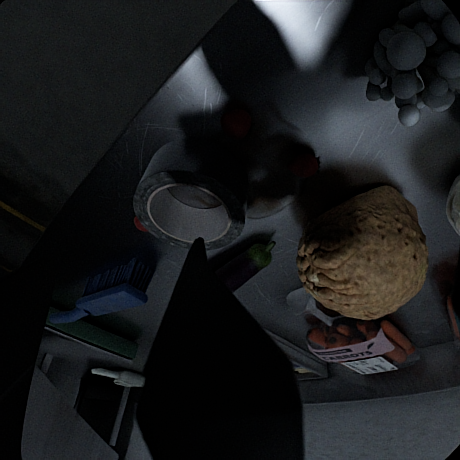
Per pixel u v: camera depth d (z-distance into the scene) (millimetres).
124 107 1178
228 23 177
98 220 362
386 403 596
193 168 220
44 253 452
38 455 843
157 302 539
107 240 396
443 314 446
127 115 1207
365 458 554
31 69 1068
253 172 271
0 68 1065
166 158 235
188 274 71
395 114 208
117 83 1096
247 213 317
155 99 226
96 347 667
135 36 948
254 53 190
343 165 252
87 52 1004
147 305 557
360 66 186
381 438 558
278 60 192
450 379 494
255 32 179
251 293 462
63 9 879
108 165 288
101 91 1129
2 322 86
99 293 422
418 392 526
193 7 859
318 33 174
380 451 542
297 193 285
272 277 416
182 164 223
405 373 567
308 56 187
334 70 191
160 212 283
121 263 441
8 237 2155
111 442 1064
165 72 1044
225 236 274
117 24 919
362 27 166
